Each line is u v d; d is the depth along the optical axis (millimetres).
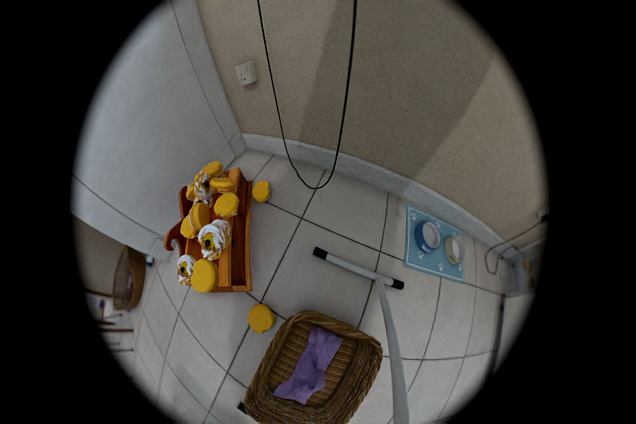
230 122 609
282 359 268
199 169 538
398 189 521
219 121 540
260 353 281
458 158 264
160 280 371
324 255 421
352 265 400
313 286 399
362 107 350
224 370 223
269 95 442
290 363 261
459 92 135
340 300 370
